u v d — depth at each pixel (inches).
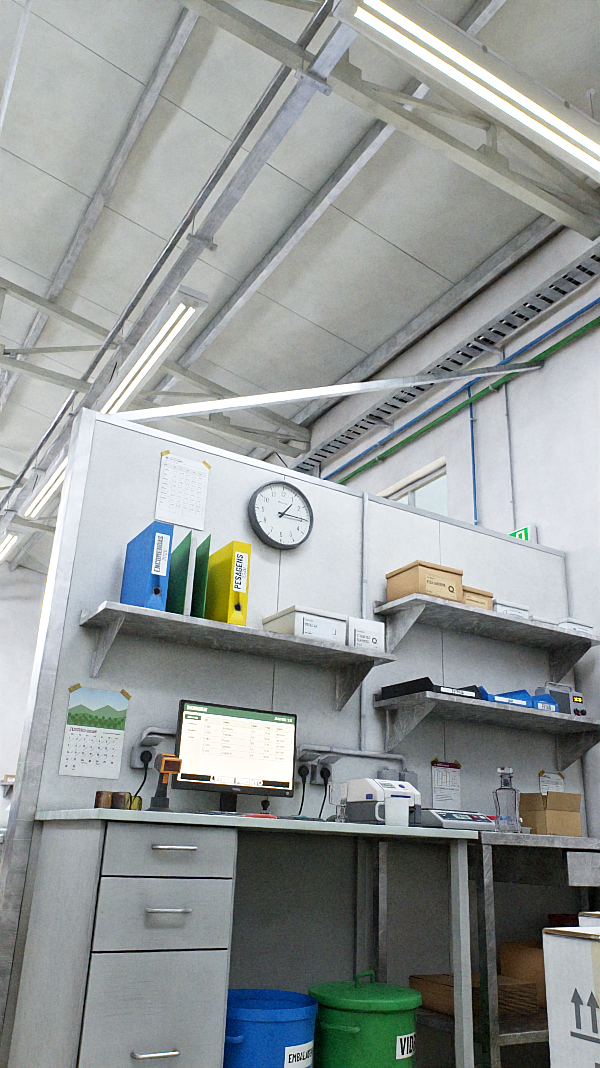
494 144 166.41
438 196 196.19
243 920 110.30
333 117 181.97
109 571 117.50
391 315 236.43
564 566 171.52
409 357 244.16
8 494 334.00
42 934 90.66
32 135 200.77
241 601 113.82
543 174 176.96
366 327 242.97
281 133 150.63
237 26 135.81
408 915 126.68
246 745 114.23
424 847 132.00
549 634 149.12
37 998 87.09
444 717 141.11
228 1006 97.41
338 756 122.16
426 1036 122.14
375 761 131.94
